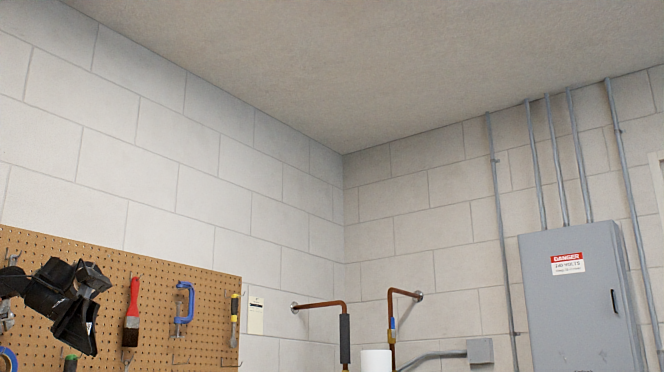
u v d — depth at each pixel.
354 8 2.025
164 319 2.013
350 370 2.836
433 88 2.553
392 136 3.017
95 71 2.024
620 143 2.369
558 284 2.279
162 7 2.010
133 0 1.973
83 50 2.001
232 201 2.446
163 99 2.251
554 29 2.151
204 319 2.158
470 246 2.648
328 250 2.939
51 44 1.906
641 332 2.161
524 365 2.371
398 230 2.894
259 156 2.651
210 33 2.155
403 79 2.479
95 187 1.929
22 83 1.796
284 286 2.605
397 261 2.849
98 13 2.038
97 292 1.744
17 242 1.683
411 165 2.954
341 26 2.122
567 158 2.499
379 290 2.864
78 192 1.874
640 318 2.175
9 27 1.800
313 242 2.850
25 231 1.683
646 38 2.211
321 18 2.076
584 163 2.451
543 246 2.353
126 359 1.825
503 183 2.638
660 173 2.270
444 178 2.822
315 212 2.916
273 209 2.654
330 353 2.776
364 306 2.889
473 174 2.738
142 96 2.170
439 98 2.639
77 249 1.803
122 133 2.062
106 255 1.881
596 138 2.450
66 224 1.818
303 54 2.292
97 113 1.995
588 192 2.409
